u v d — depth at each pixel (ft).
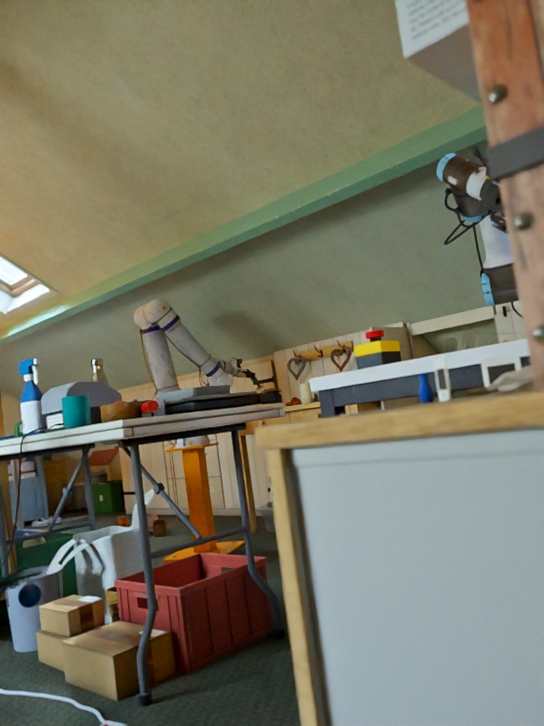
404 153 8.500
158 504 18.121
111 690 5.669
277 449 1.945
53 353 18.444
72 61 9.044
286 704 5.113
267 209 10.408
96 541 7.918
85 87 9.397
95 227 12.420
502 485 1.491
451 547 1.587
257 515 15.411
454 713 1.594
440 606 1.613
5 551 7.938
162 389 12.309
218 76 8.599
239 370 13.198
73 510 22.590
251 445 15.392
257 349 14.942
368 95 8.232
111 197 11.477
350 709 1.823
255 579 6.615
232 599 6.556
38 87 9.647
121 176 10.907
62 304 15.205
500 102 1.628
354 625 1.805
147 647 5.550
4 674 6.693
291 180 9.912
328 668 1.876
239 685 5.607
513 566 1.478
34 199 12.160
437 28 2.241
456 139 7.899
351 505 1.801
